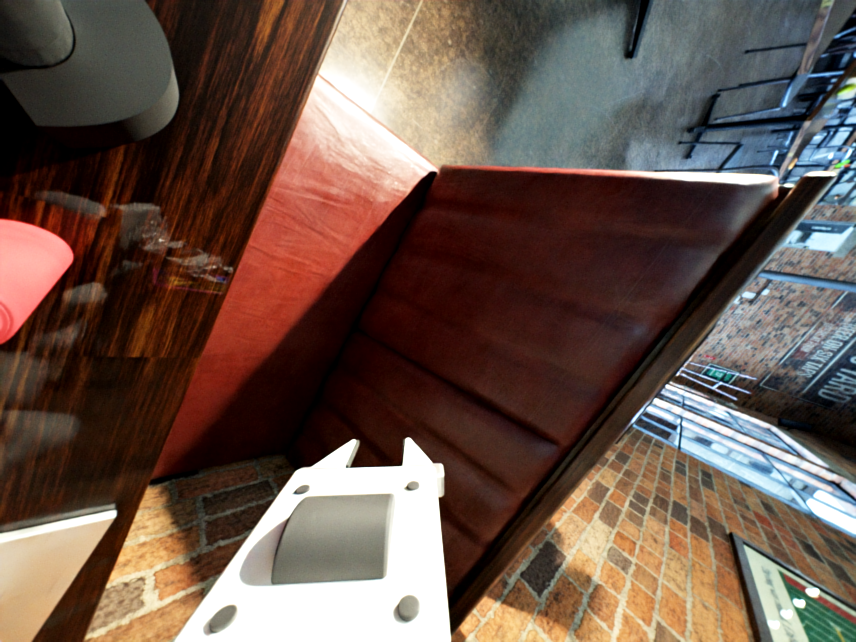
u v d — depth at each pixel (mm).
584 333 455
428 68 979
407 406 630
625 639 696
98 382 272
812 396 7984
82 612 395
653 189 430
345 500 102
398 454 626
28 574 313
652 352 456
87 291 235
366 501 101
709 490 1732
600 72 1495
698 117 2530
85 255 224
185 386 323
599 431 458
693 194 403
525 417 490
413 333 650
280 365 724
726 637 792
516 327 518
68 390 261
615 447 1915
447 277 620
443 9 916
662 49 1714
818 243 10499
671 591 886
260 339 653
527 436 494
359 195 621
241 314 598
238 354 640
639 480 1555
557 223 513
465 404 559
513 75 1192
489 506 505
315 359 781
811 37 1107
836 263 8181
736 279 392
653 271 416
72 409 270
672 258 407
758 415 7442
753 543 1311
